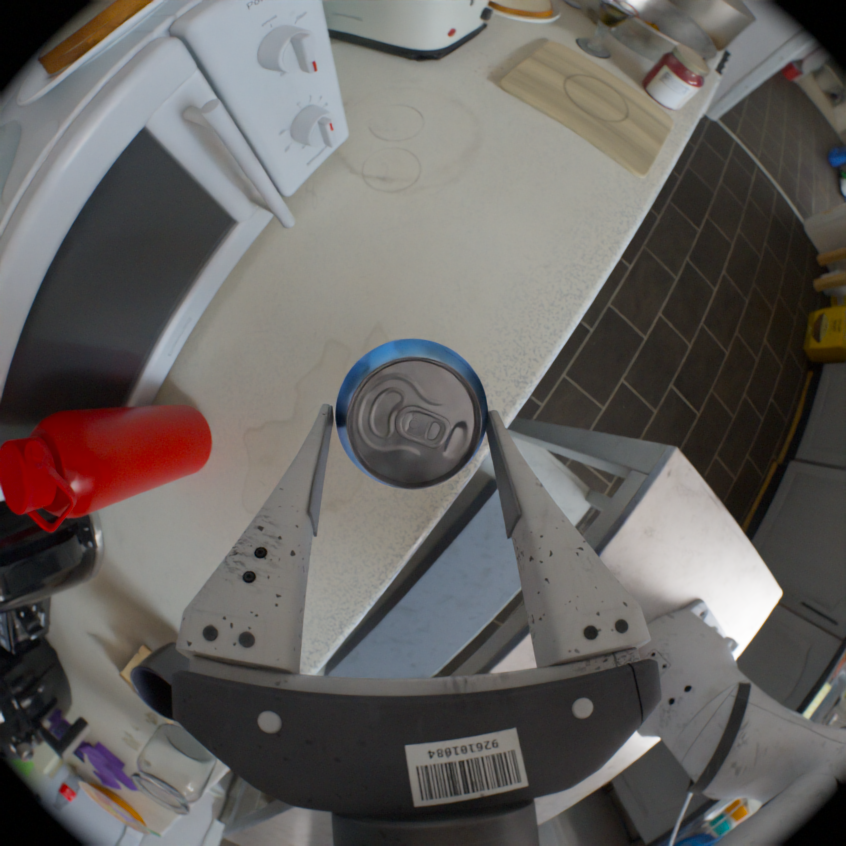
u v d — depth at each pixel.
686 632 0.324
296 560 0.103
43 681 0.272
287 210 0.269
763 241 1.314
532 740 0.066
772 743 0.134
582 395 1.301
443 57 0.333
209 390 0.349
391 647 0.992
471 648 1.345
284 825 0.363
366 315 0.354
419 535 0.371
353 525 0.366
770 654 0.809
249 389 0.351
